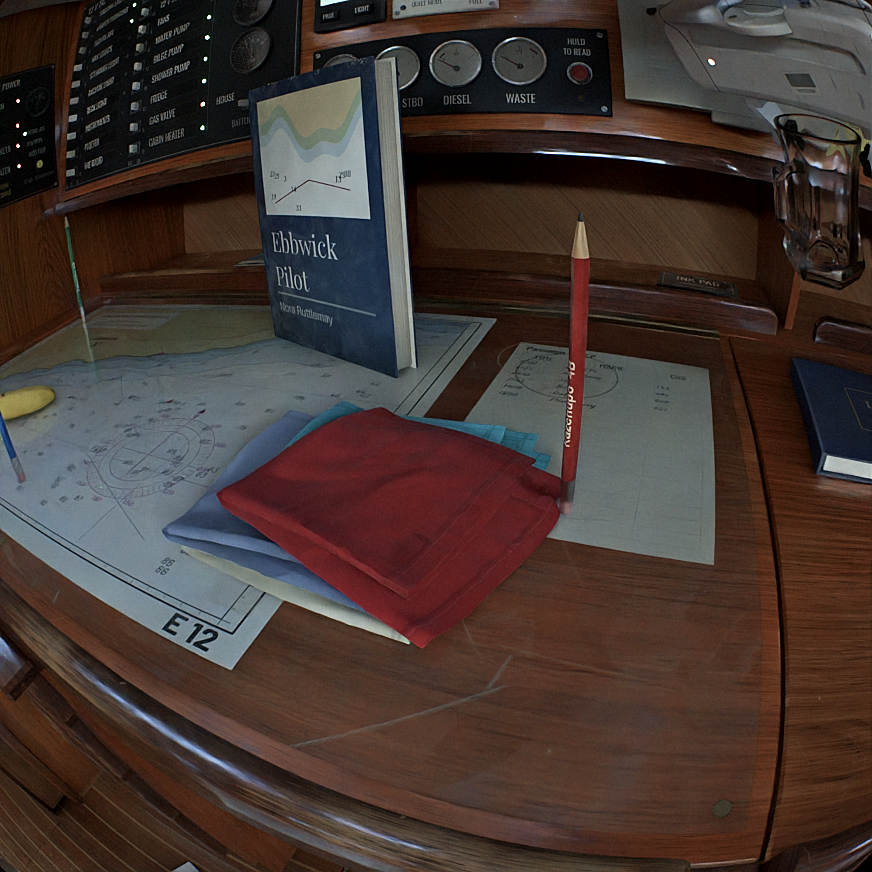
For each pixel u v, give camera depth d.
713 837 0.118
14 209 0.606
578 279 0.223
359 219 0.389
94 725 0.368
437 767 0.166
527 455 0.327
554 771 0.160
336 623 0.230
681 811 0.133
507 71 0.420
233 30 0.488
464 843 0.118
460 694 0.195
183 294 0.719
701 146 0.381
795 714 0.154
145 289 0.782
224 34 0.494
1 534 0.275
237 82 0.513
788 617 0.200
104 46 0.554
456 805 0.151
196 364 0.493
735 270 0.675
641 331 0.501
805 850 0.079
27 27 0.462
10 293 0.641
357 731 0.181
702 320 0.517
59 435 0.390
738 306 0.494
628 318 0.523
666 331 0.499
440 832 0.123
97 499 0.312
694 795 0.137
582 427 0.359
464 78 0.436
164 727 0.150
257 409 0.406
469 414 0.382
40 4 0.449
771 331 0.489
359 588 0.227
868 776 0.106
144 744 0.152
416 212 0.818
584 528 0.274
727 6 0.210
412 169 0.781
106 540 0.277
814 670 0.169
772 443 0.324
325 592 0.226
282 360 0.484
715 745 0.154
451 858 0.113
